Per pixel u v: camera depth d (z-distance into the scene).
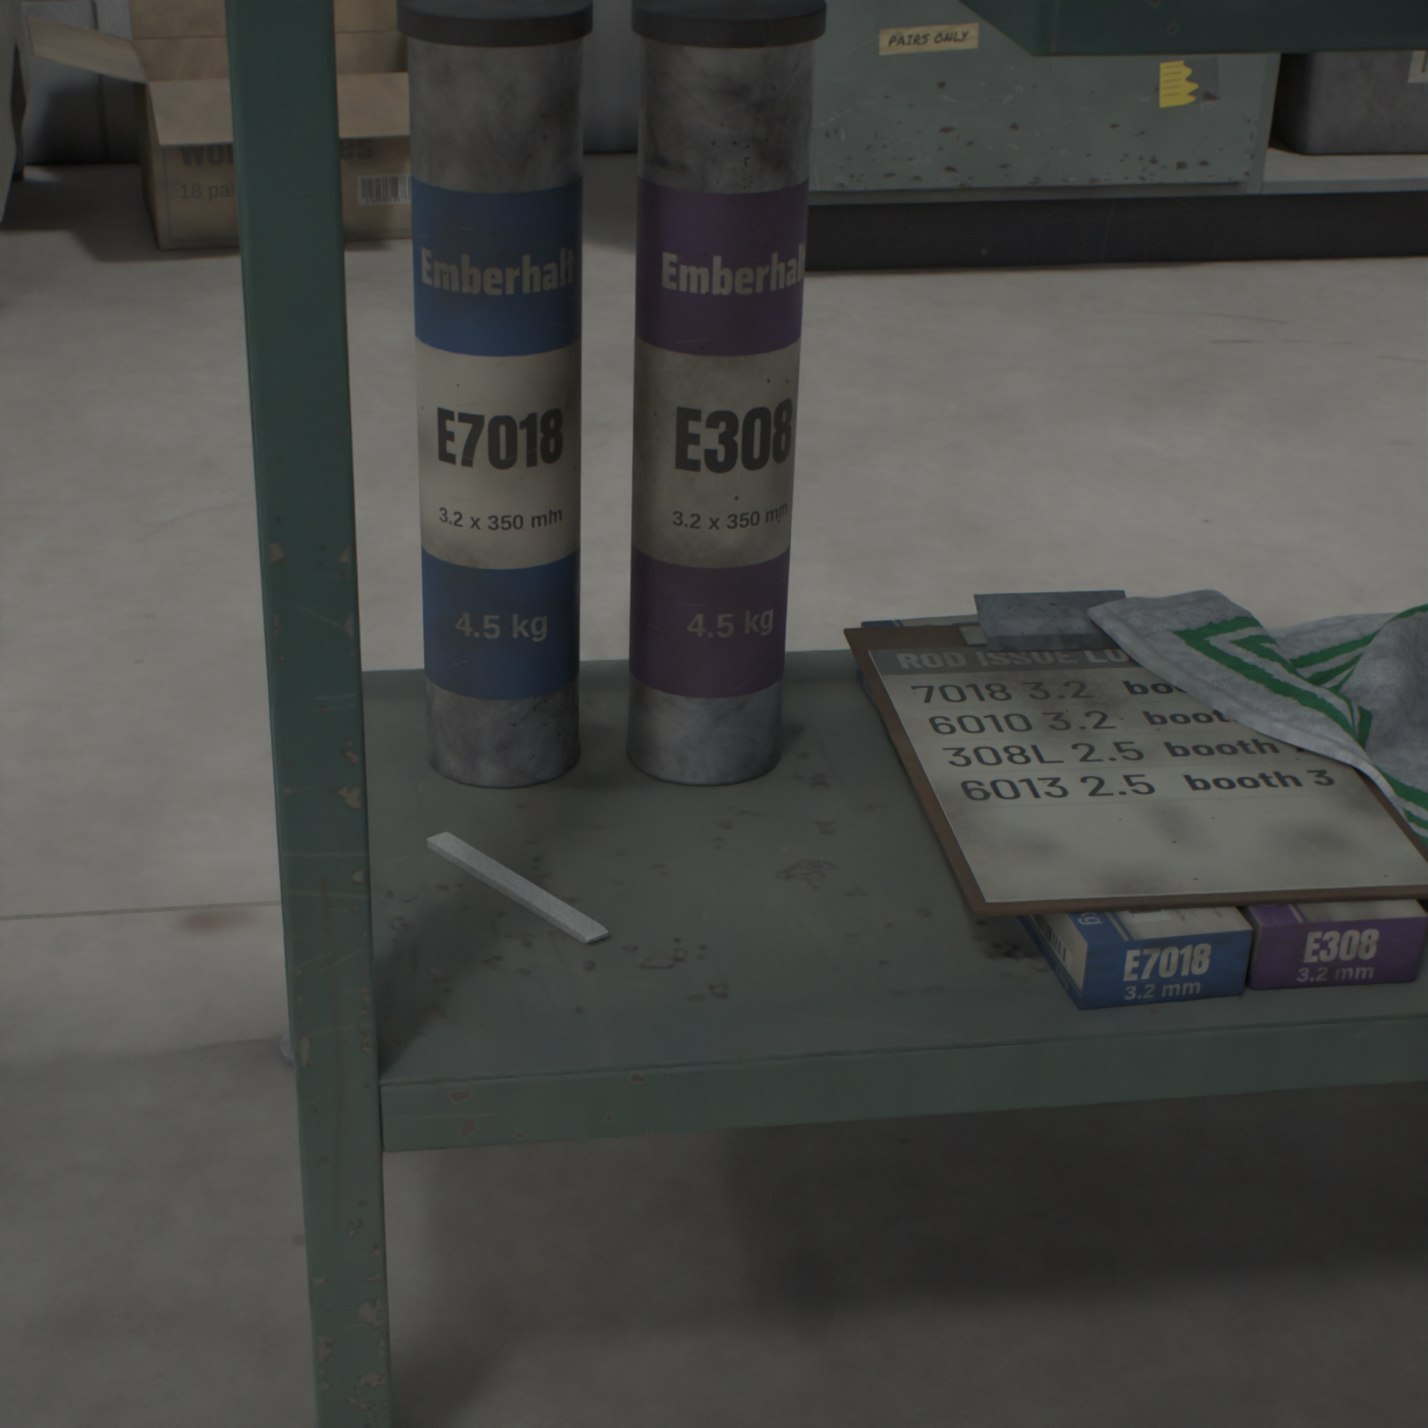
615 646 2.090
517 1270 1.383
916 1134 1.498
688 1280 1.377
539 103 1.159
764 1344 1.332
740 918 1.221
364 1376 1.178
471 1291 1.367
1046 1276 1.384
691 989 1.165
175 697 1.995
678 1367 1.315
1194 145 2.936
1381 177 3.013
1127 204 3.032
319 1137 1.106
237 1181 1.449
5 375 2.658
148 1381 1.301
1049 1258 1.398
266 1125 1.497
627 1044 1.125
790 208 1.196
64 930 1.687
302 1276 1.376
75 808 1.834
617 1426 1.276
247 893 1.732
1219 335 2.830
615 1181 1.454
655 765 1.342
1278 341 2.814
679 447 1.246
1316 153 3.093
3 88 2.907
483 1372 1.310
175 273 2.982
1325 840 1.210
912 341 2.797
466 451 1.241
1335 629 1.514
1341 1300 1.370
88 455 2.457
